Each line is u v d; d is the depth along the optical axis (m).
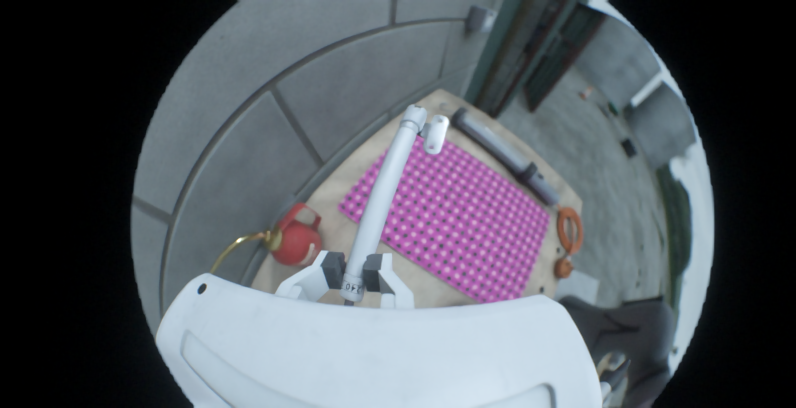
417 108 0.123
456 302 0.331
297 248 0.241
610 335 0.202
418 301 0.323
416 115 0.120
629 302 1.246
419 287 0.330
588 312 0.328
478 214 0.375
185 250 0.088
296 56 0.112
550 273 0.371
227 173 0.135
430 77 0.402
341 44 0.149
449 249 0.349
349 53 0.172
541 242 0.382
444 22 0.227
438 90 0.467
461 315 0.057
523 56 2.629
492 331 0.051
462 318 0.056
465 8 0.198
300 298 0.065
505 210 0.386
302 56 0.119
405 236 0.345
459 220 0.366
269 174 0.215
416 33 0.219
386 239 0.339
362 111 0.315
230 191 0.154
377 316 0.055
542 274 0.368
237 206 0.180
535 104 1.648
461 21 0.249
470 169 0.399
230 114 0.091
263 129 0.154
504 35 0.700
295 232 0.242
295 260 0.243
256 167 0.182
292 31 0.073
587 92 2.392
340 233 0.333
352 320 0.051
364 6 0.101
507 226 0.378
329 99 0.222
